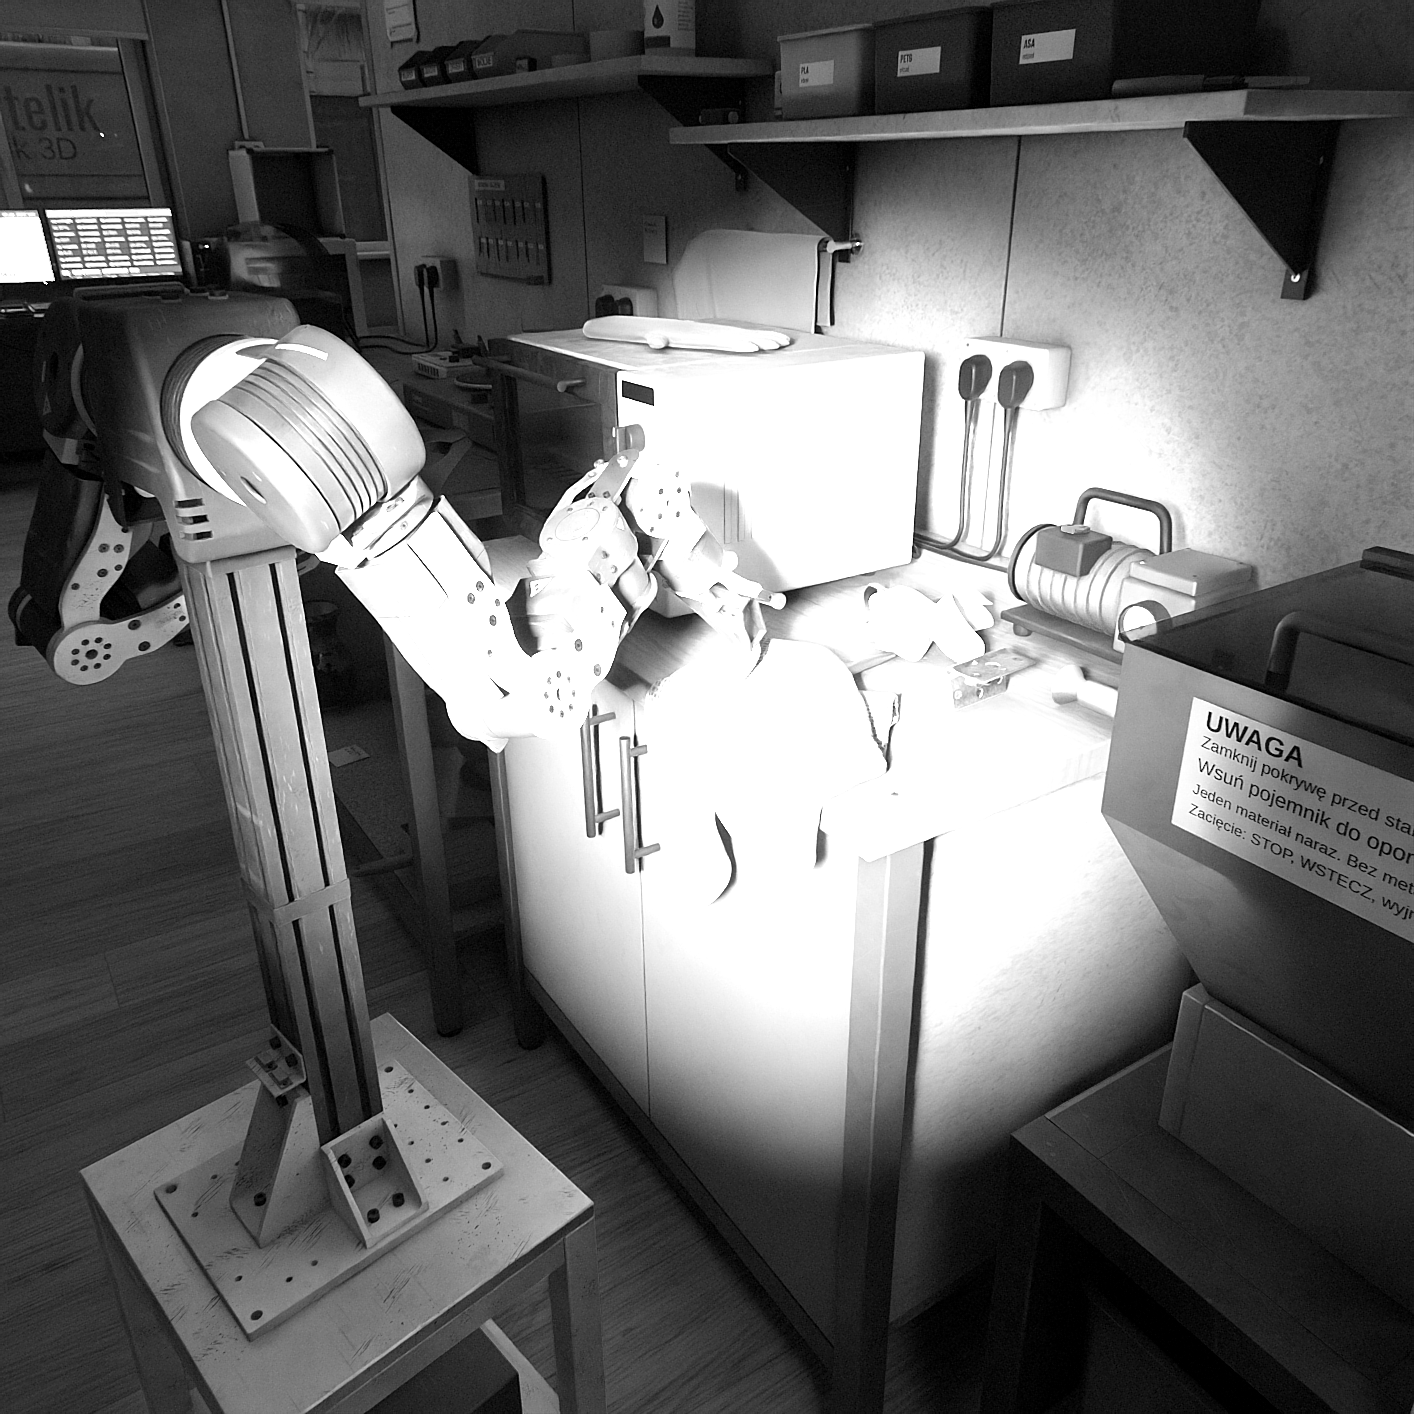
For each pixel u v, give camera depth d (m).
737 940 1.223
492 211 2.575
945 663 1.206
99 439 0.807
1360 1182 0.864
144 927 2.259
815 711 1.054
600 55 1.790
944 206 1.488
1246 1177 0.951
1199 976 0.949
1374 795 0.718
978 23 1.113
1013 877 1.124
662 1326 1.472
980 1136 1.254
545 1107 1.812
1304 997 0.843
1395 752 0.702
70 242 5.469
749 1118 1.297
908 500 1.418
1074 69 1.031
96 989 2.091
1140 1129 1.012
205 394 0.695
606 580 0.854
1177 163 1.212
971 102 1.142
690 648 1.252
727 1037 1.296
